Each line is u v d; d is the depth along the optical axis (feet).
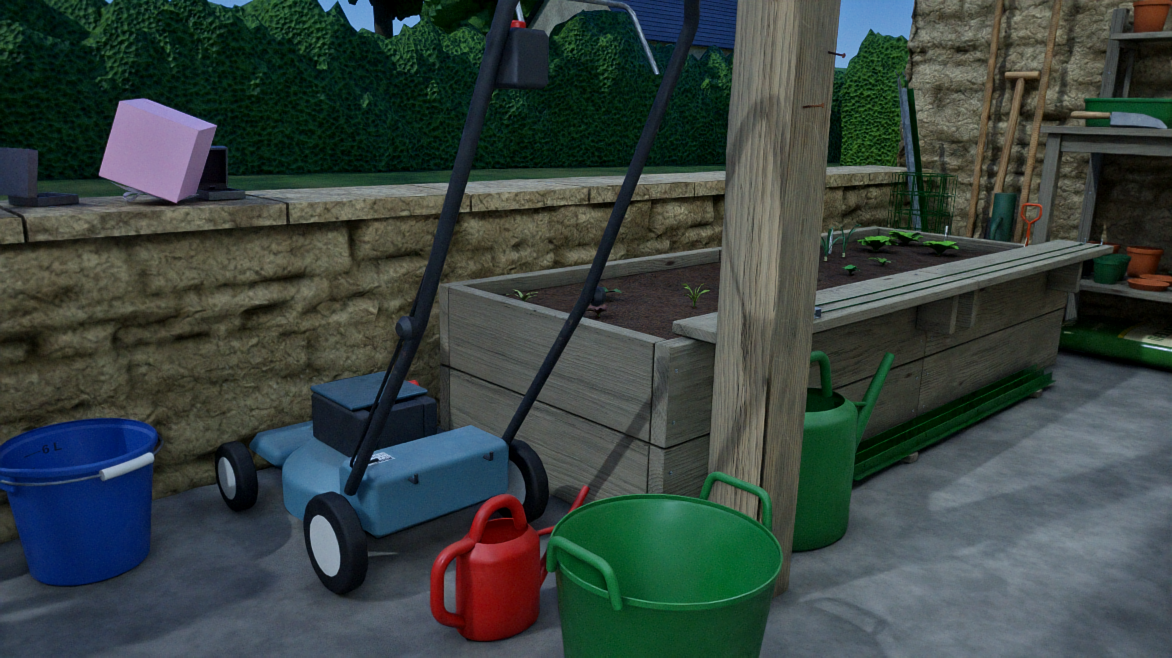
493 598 4.438
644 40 4.191
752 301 4.531
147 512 5.163
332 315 6.671
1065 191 11.707
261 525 5.694
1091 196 11.263
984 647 4.580
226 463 5.786
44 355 5.398
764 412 4.581
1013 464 7.037
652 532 4.431
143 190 5.760
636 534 4.423
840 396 5.851
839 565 5.375
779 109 4.250
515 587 4.483
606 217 8.456
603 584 4.380
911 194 11.285
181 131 5.693
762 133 4.340
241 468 5.678
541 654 4.414
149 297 5.752
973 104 12.401
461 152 3.661
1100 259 10.028
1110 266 9.984
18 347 5.334
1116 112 9.736
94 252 5.475
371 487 4.853
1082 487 6.634
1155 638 4.695
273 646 4.424
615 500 4.378
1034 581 5.249
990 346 8.597
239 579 5.039
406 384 5.788
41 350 5.402
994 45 11.809
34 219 5.170
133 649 4.367
